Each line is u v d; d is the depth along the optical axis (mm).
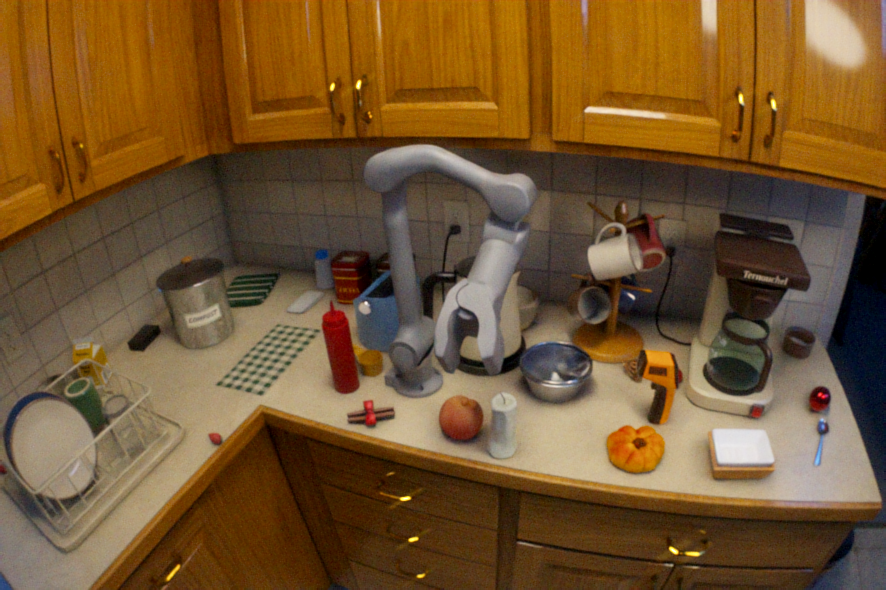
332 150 1375
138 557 654
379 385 1062
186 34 993
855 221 945
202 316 1172
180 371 1120
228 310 1257
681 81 725
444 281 1057
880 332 2527
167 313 1394
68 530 641
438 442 901
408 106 918
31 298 939
